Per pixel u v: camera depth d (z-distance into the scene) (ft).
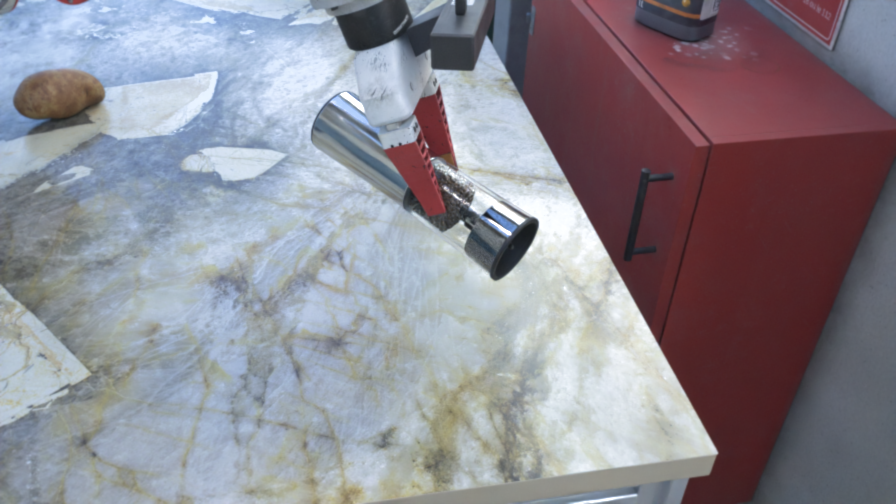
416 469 2.148
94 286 2.648
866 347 3.688
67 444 2.164
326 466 2.144
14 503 2.021
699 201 3.317
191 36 4.124
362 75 2.038
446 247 2.880
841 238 3.618
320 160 3.283
